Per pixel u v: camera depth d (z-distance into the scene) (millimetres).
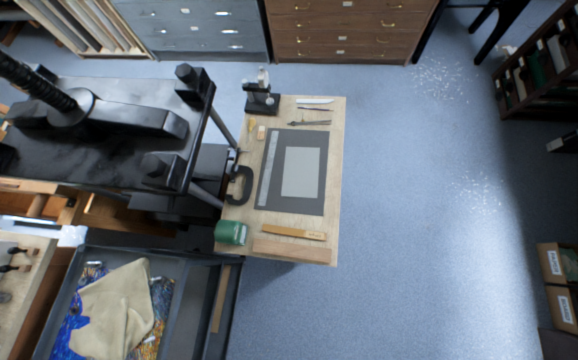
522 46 1580
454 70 1908
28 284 747
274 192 768
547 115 1651
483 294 1359
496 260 1412
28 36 2624
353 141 1779
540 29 1456
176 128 616
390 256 1478
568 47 1277
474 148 1665
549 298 1309
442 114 1782
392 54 1865
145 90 706
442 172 1629
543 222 1458
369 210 1589
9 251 722
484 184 1573
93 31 2046
